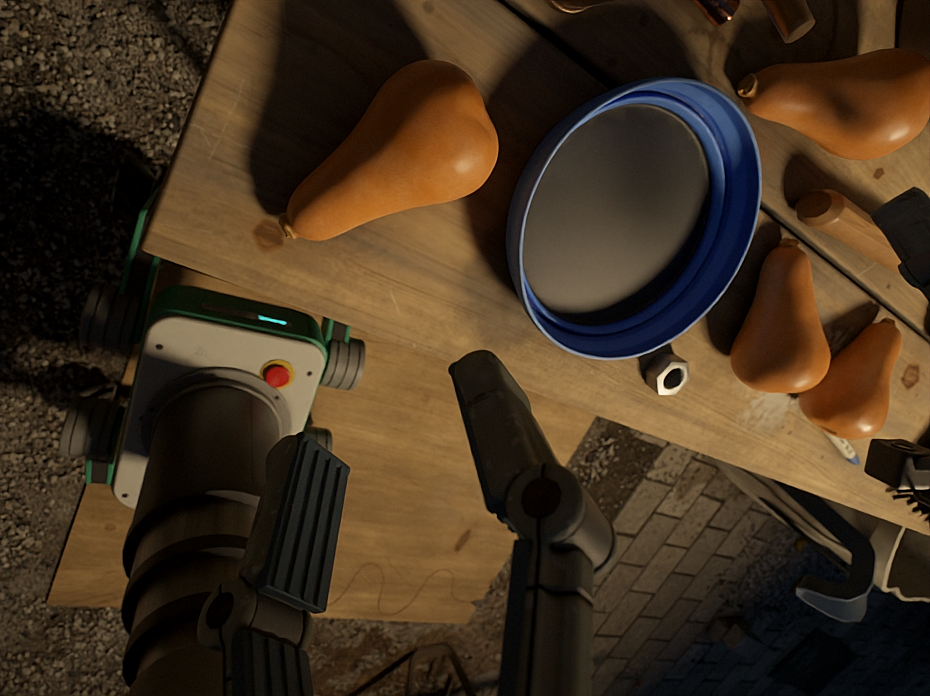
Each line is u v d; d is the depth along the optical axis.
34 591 1.228
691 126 0.347
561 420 1.542
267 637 0.119
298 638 0.129
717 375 0.467
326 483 0.149
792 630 2.713
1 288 0.956
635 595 2.084
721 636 2.346
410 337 0.350
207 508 0.527
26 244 0.940
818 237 0.436
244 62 0.257
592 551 0.101
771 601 2.490
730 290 0.429
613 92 0.293
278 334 0.743
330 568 0.139
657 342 0.384
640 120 0.336
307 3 0.255
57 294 0.983
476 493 1.553
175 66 0.904
